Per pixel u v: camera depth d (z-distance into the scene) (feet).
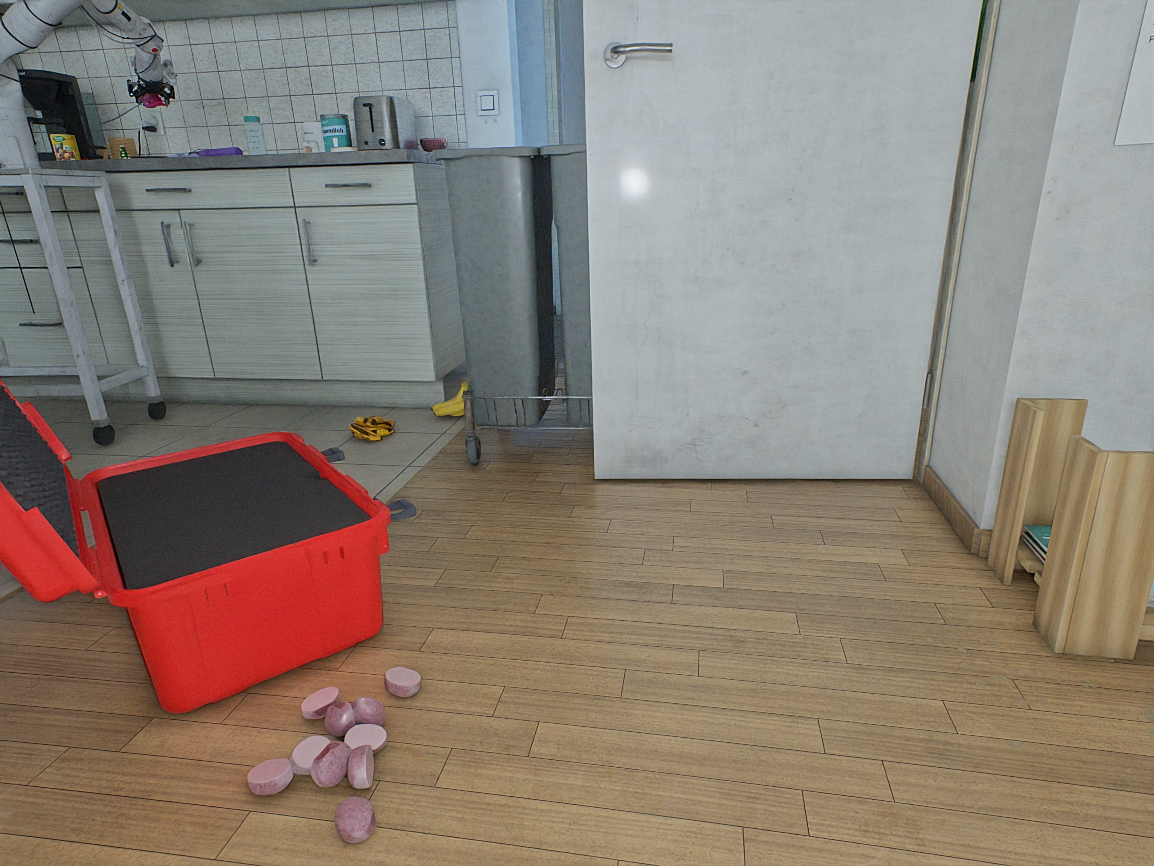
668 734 3.410
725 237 5.604
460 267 6.282
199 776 3.281
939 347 5.719
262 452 5.194
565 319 6.360
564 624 4.295
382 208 7.845
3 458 3.237
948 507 5.407
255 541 3.838
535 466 6.788
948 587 4.560
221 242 8.329
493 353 6.510
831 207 5.474
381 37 9.032
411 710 3.630
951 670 3.798
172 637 3.480
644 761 3.257
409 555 5.188
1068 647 3.892
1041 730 3.384
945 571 4.744
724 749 3.311
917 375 5.850
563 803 3.052
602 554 5.102
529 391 6.629
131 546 3.838
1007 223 4.620
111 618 4.553
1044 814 2.950
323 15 9.075
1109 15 3.857
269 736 3.499
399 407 8.854
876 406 5.962
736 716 3.512
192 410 9.024
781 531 5.353
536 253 6.303
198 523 4.078
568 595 4.600
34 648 4.284
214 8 8.889
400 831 2.952
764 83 5.230
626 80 5.292
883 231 5.503
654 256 5.694
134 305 8.233
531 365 6.542
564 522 5.616
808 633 4.136
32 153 7.318
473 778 3.198
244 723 3.593
